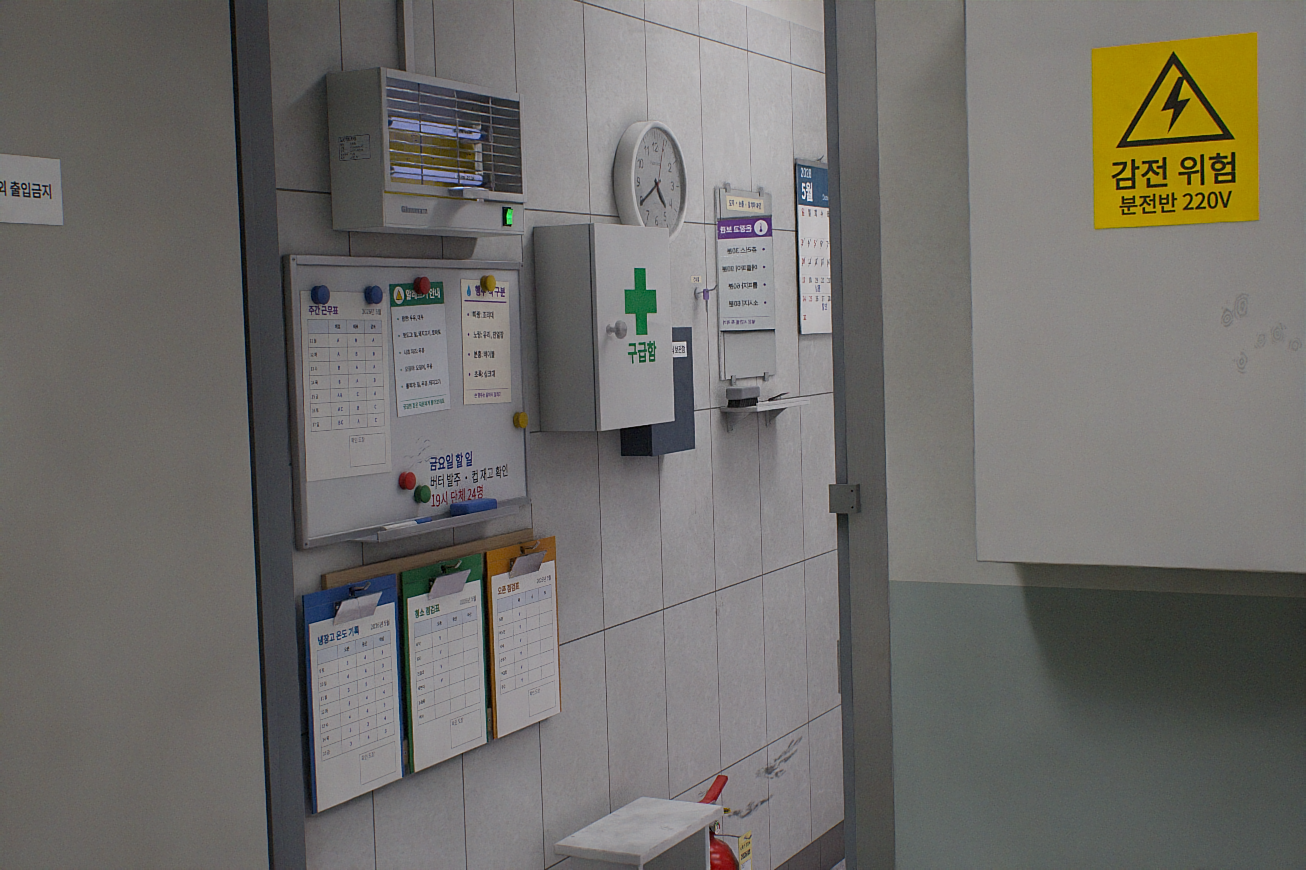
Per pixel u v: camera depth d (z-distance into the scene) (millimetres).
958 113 1845
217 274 2256
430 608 2838
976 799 1888
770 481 4091
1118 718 1810
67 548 2011
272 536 2425
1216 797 1769
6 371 1928
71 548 2017
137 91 2121
